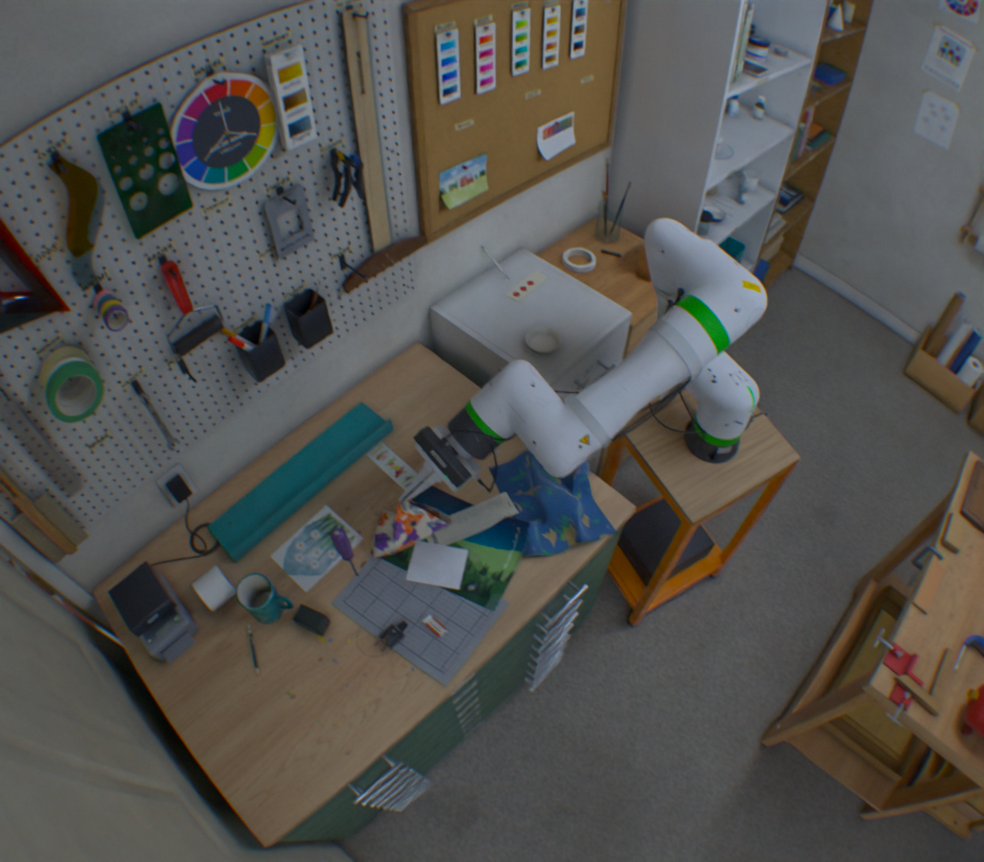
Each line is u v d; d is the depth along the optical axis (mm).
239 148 927
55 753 632
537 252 1895
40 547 1013
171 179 876
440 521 1293
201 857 775
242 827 1089
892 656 1180
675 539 1584
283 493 1404
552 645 1539
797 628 2072
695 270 1109
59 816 506
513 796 1761
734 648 2044
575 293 1692
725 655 2030
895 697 1119
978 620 1209
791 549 2272
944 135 2144
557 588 1285
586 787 1773
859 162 2619
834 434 2606
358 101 1046
